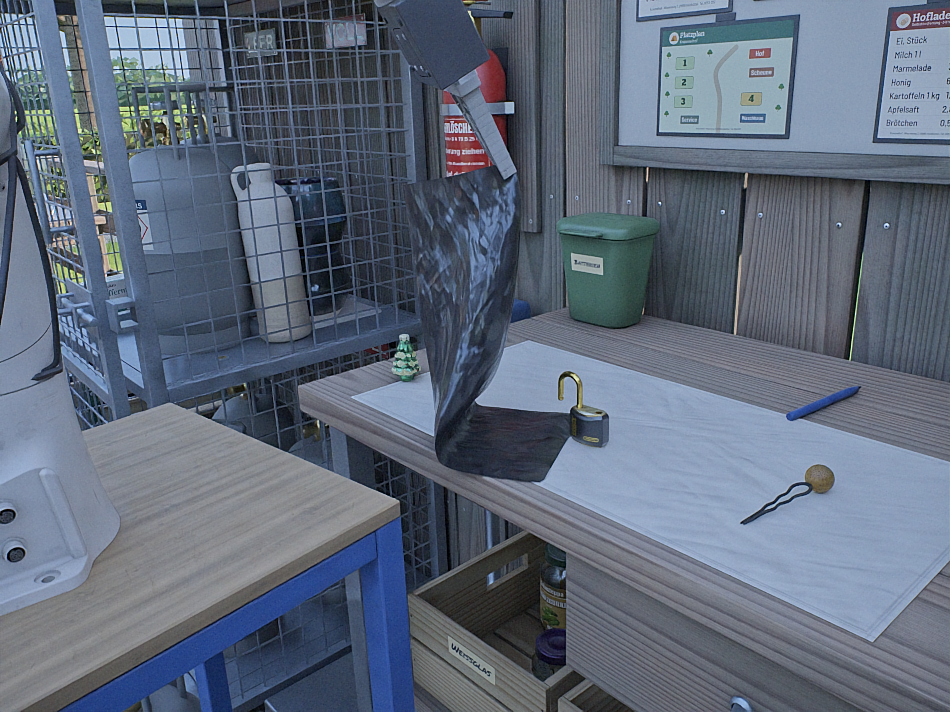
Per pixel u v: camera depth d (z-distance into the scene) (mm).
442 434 779
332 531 625
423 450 823
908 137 931
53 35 1168
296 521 642
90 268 1272
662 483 730
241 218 1522
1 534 548
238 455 763
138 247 1281
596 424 796
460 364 768
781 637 540
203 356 1532
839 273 1051
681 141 1164
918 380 956
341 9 1748
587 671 749
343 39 1706
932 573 585
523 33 1347
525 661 1175
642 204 1265
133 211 1264
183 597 549
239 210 1523
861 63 954
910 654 505
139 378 1423
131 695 508
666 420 866
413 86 1565
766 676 591
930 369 993
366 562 654
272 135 2054
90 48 1173
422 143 1609
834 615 543
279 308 1570
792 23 1001
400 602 694
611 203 1309
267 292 1558
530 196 1426
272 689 1658
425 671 1126
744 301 1167
